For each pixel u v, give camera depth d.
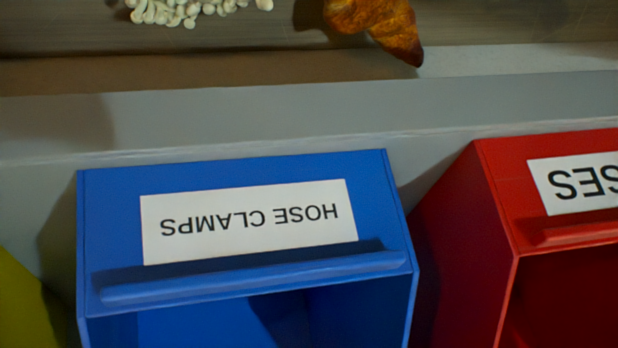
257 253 0.215
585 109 0.267
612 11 0.607
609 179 0.263
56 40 0.487
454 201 0.285
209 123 0.223
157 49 0.523
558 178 0.258
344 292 0.325
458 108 0.252
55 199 0.237
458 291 0.291
